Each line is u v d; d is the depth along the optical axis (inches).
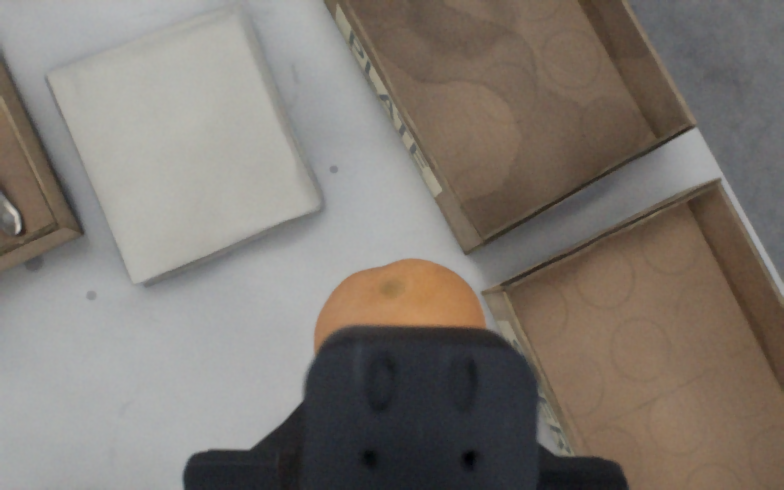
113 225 19.22
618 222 21.49
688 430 21.38
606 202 21.94
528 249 21.52
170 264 19.29
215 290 20.39
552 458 8.62
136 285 20.16
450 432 5.62
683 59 54.45
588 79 22.08
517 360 5.60
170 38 19.89
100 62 19.61
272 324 20.48
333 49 21.43
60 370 19.72
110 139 19.48
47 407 19.60
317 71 21.32
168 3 21.01
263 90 20.05
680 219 21.99
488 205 21.35
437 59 21.60
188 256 19.36
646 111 21.88
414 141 19.73
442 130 21.41
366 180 21.17
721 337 21.78
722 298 21.90
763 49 55.27
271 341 20.43
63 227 18.82
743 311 21.87
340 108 21.29
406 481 5.63
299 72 21.25
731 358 21.75
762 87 54.96
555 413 19.40
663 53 54.31
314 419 5.62
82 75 19.53
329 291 20.75
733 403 21.62
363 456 5.70
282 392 20.33
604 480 8.52
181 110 19.76
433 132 21.38
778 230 54.00
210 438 20.00
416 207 21.26
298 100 21.17
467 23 21.82
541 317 21.21
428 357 5.60
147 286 20.19
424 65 21.54
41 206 19.92
